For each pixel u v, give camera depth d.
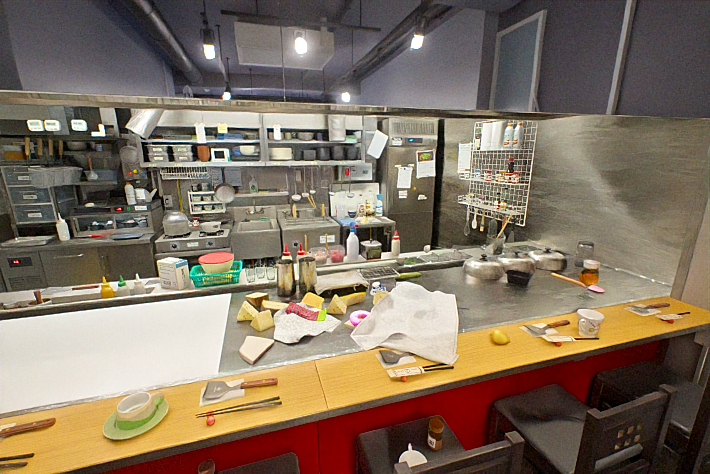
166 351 1.208
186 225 3.058
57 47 0.706
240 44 0.803
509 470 0.901
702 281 1.516
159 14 0.743
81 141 3.084
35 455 0.792
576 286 1.788
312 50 0.853
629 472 1.107
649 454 1.138
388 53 0.911
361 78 0.906
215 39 0.786
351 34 0.871
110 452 0.798
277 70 0.841
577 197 2.253
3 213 3.017
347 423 1.236
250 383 1.011
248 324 1.402
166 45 0.761
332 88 0.890
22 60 0.695
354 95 0.912
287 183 3.730
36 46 0.696
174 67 0.775
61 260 2.738
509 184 2.660
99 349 1.223
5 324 1.409
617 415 0.999
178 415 0.909
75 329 1.365
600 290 1.707
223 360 1.158
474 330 1.336
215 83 0.808
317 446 1.221
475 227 3.267
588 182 2.171
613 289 1.747
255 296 1.597
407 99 0.959
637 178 1.891
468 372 1.082
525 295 1.677
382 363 1.124
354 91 0.909
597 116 2.081
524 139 2.653
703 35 1.231
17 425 0.861
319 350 1.214
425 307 1.543
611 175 2.027
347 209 3.918
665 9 1.151
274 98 0.854
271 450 1.166
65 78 0.723
